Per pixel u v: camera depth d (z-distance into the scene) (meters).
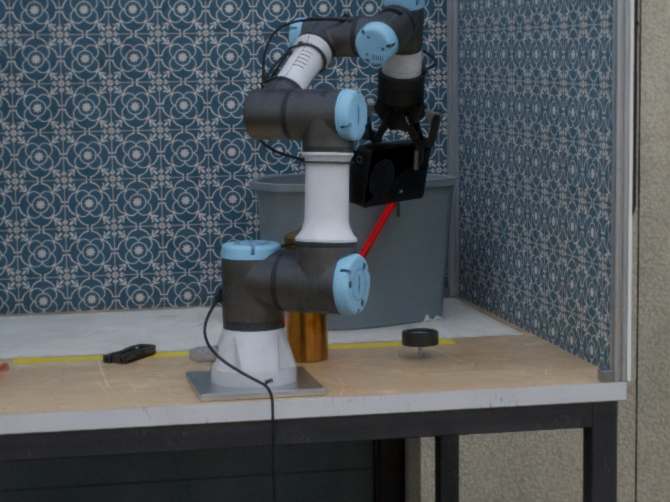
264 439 2.469
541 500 3.890
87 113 3.281
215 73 3.322
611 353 2.566
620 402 3.902
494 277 3.209
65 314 3.272
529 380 2.578
